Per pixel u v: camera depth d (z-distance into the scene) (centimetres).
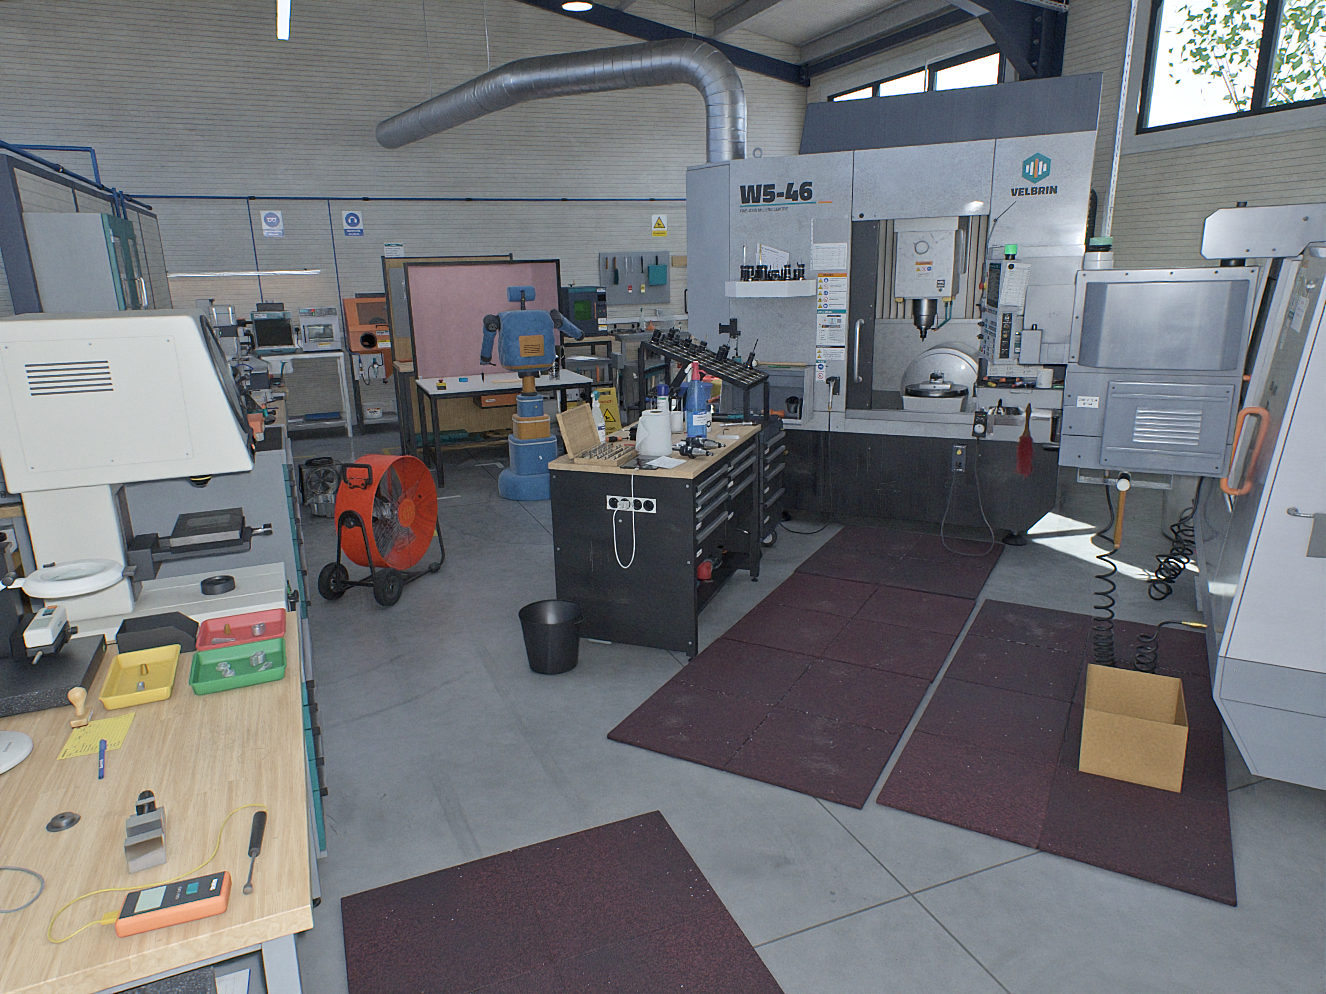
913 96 521.2
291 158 943.0
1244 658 289.3
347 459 848.7
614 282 1100.6
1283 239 296.0
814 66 1096.6
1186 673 385.3
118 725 189.0
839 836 285.9
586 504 407.3
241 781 167.1
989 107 506.6
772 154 1145.4
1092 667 341.5
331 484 754.7
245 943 132.3
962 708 358.8
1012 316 470.2
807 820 294.1
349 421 950.3
